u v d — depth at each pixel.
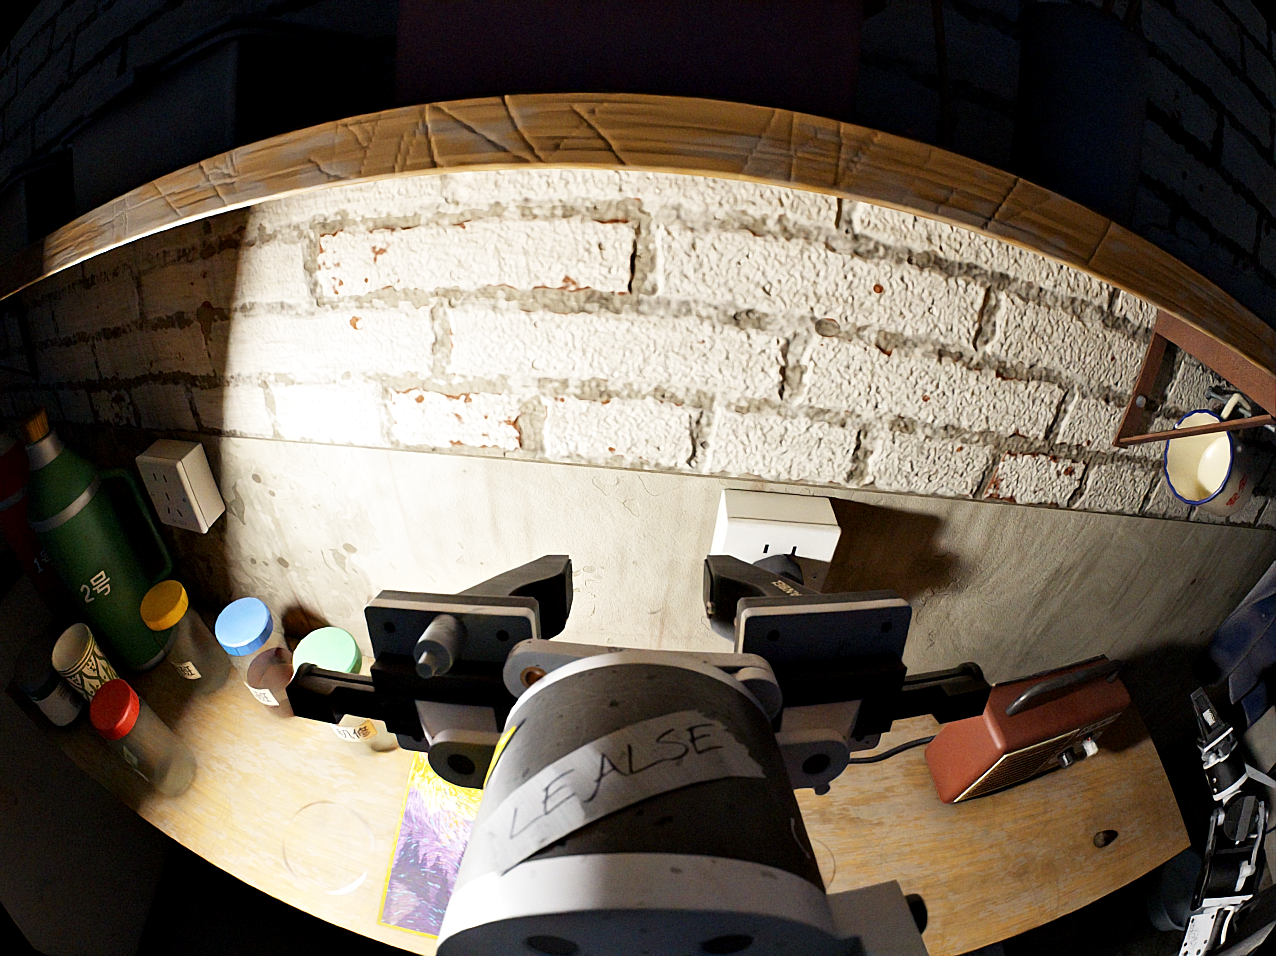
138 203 0.110
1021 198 0.106
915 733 0.528
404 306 0.343
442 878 0.367
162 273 0.317
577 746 0.069
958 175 0.106
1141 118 0.120
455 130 0.109
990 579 0.451
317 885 0.327
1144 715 0.662
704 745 0.069
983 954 0.518
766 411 0.375
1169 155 0.209
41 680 0.295
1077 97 0.130
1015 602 0.468
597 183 0.294
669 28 0.125
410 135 0.109
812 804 0.461
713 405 0.375
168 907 0.631
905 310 0.324
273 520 0.463
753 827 0.056
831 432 0.380
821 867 0.400
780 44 0.126
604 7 0.121
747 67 0.132
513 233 0.314
